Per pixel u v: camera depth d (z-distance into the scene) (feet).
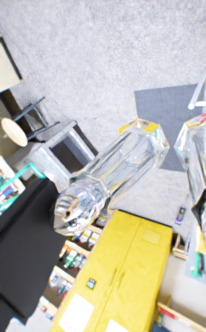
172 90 3.958
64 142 6.116
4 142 7.626
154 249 6.915
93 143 6.583
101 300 6.045
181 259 7.600
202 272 2.830
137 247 7.135
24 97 6.823
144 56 3.794
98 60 4.364
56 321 5.897
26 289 0.171
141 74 4.073
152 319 6.461
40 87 6.017
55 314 6.220
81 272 7.102
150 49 3.652
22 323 0.172
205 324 6.035
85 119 5.956
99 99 5.126
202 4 2.868
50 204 0.219
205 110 3.900
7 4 4.589
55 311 6.292
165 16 3.193
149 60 3.797
